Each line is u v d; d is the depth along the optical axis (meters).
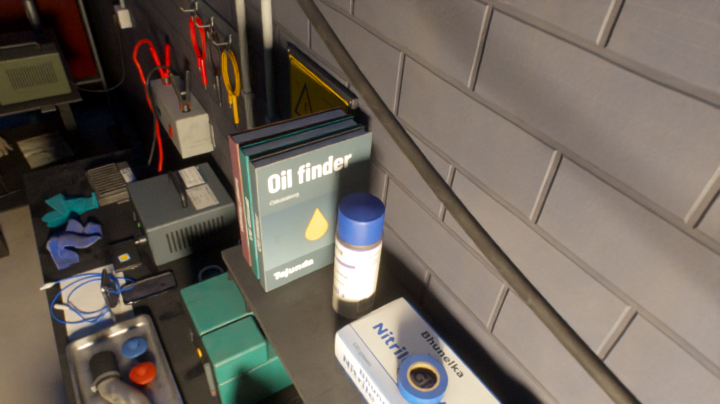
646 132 0.404
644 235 0.433
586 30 0.421
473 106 0.566
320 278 0.838
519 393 0.658
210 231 1.534
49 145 3.019
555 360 0.579
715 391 0.421
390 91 0.699
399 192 0.762
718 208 0.374
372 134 0.777
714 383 0.420
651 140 0.402
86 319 1.360
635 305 0.463
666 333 0.444
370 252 0.674
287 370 0.712
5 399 2.091
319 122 0.746
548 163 0.499
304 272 0.835
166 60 1.722
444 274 0.724
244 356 1.050
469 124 0.581
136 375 1.206
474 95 0.559
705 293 0.403
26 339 2.316
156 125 1.626
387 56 0.679
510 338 0.638
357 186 0.784
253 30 1.072
